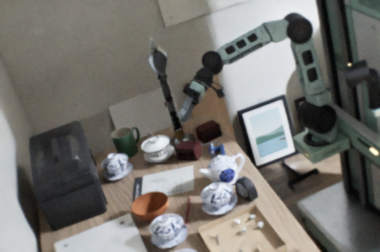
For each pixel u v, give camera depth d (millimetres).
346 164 2592
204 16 2933
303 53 2206
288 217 1716
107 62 2893
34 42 2750
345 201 2633
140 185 2053
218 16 2953
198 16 2902
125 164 2111
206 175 1906
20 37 2721
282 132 3286
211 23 2959
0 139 1971
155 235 1712
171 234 1696
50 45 2778
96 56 2865
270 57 3128
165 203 1883
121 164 2100
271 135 3275
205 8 2894
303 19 2128
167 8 2841
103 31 2823
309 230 2685
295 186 3096
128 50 2898
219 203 1780
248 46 2145
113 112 2986
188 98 2102
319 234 2552
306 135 2446
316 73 2260
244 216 1766
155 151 2097
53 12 2717
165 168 2112
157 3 2840
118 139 2192
